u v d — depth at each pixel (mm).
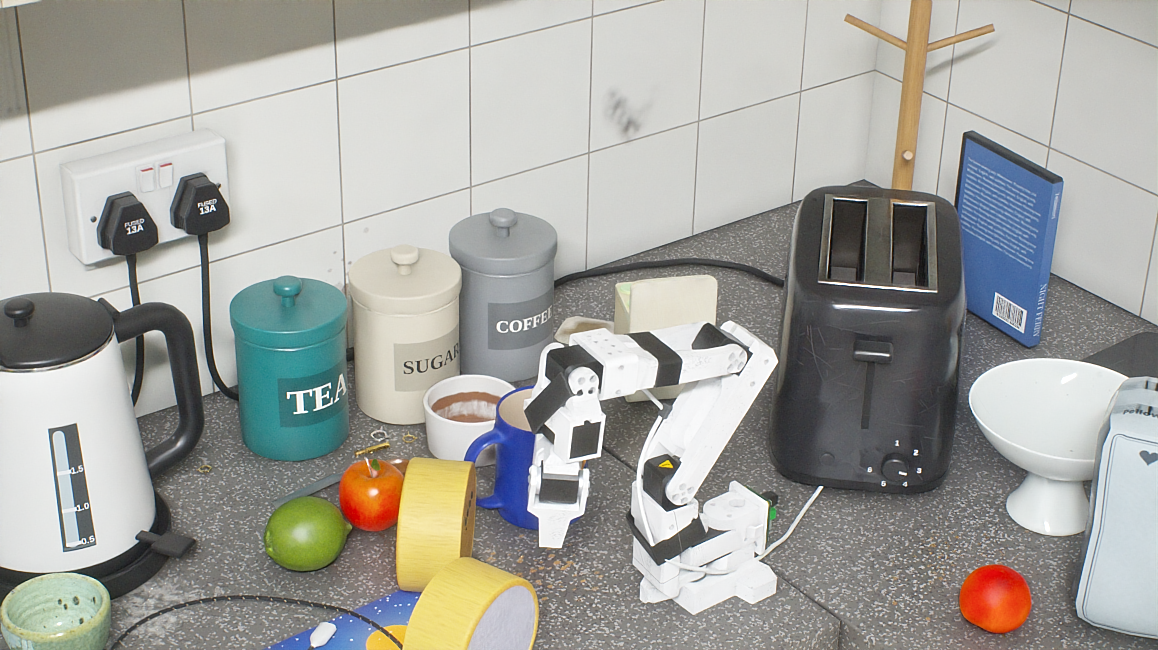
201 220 1781
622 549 1736
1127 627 1628
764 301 2136
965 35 2054
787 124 2286
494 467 1844
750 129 2253
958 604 1678
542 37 2015
